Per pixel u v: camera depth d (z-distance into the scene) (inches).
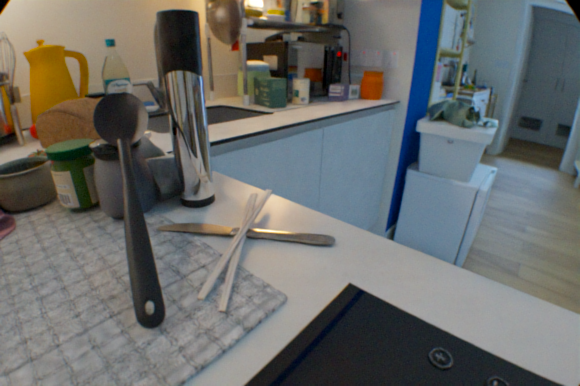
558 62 160.42
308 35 66.52
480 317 8.90
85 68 34.42
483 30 137.23
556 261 67.71
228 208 15.53
